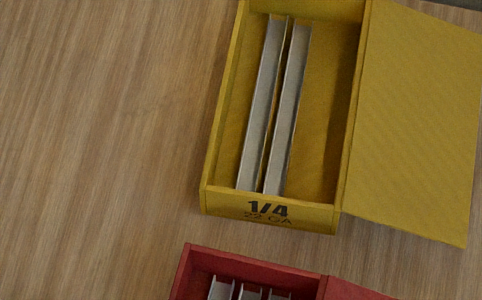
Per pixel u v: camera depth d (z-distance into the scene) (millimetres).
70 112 542
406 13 538
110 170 528
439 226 500
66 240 513
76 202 521
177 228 516
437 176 510
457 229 503
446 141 518
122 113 542
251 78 547
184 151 533
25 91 547
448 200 507
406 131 512
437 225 500
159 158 531
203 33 562
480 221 518
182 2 570
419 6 570
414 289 503
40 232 514
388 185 498
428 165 510
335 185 522
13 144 534
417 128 515
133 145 534
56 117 540
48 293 501
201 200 503
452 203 507
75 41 559
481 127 539
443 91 528
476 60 542
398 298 501
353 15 550
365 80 515
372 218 489
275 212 501
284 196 520
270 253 510
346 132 504
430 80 528
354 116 508
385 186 498
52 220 517
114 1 570
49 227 515
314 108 540
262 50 547
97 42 559
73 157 531
